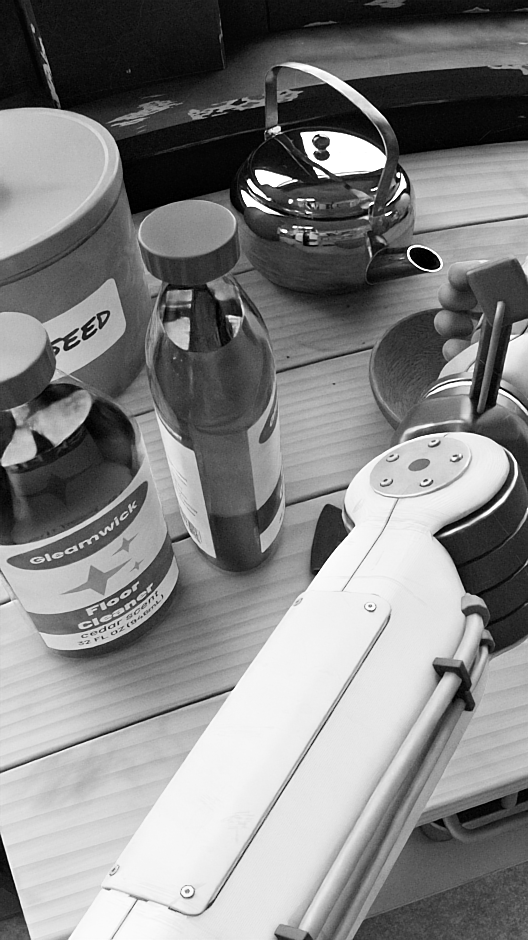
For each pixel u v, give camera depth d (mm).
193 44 568
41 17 503
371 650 328
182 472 498
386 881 1281
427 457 366
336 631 331
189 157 678
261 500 521
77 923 567
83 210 466
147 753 581
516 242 634
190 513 542
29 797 583
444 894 1391
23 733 591
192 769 323
